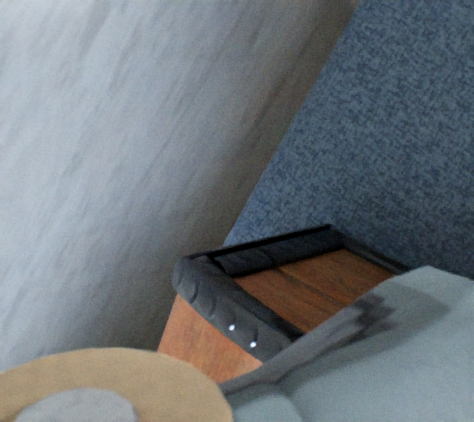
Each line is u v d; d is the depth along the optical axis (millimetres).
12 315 420
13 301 415
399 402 54
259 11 425
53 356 57
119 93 386
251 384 53
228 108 452
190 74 414
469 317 57
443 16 374
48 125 366
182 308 326
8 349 433
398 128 385
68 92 363
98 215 425
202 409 52
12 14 320
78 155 390
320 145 400
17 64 335
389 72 385
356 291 354
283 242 365
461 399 54
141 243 465
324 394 53
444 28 374
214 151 465
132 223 449
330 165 399
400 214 387
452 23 373
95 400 52
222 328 308
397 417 53
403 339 56
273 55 454
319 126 399
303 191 404
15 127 353
